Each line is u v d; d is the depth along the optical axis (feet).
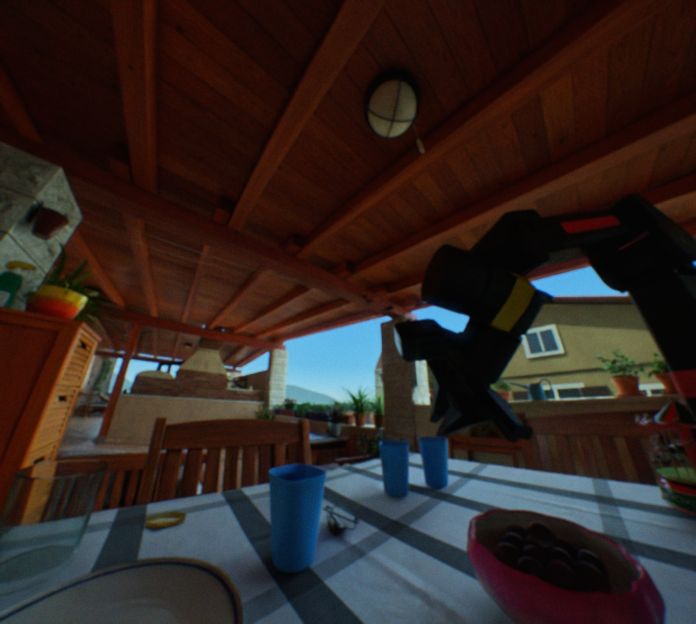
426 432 7.515
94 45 2.303
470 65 2.402
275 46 2.373
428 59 2.400
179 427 1.949
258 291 10.203
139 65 2.281
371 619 0.493
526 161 3.473
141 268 7.649
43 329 2.544
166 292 10.990
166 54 2.431
